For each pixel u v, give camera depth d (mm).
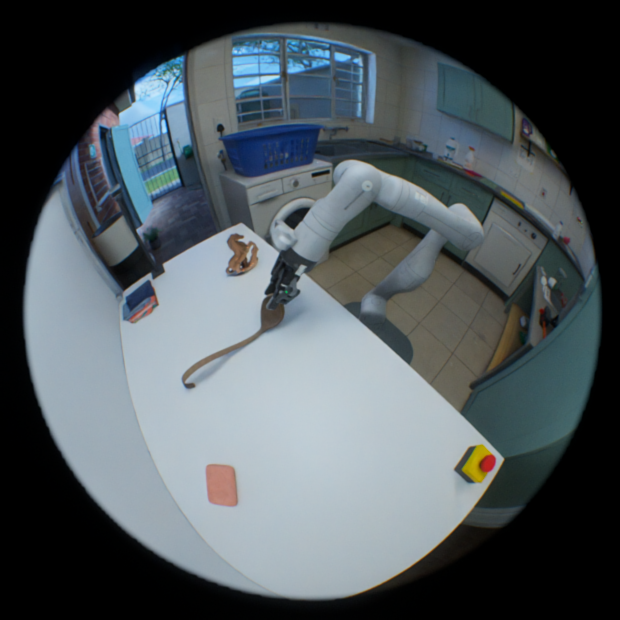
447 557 316
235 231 814
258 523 253
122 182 1914
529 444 247
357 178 276
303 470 329
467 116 897
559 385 265
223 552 186
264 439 366
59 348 180
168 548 95
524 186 1016
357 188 288
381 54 809
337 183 324
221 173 1119
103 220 1072
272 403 413
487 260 1455
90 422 187
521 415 394
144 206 2724
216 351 487
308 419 393
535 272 1002
